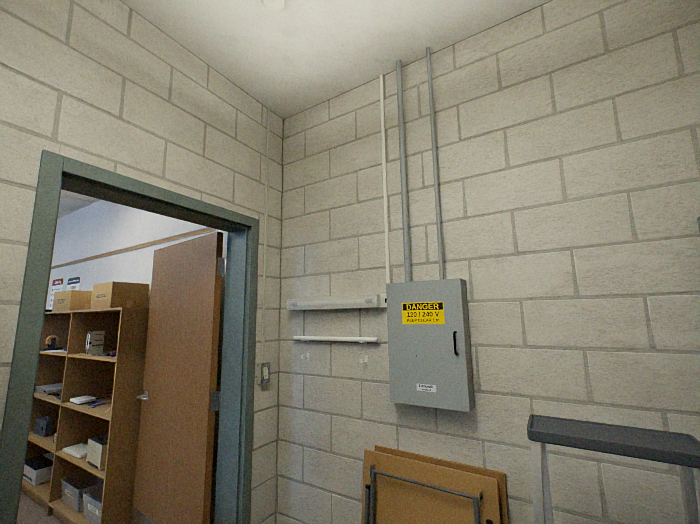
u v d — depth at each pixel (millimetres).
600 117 1329
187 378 2048
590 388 1238
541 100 1453
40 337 1113
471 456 1422
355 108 2001
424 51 1755
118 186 1362
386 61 1818
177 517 1932
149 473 2192
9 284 1071
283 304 2111
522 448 1329
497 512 1256
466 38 1678
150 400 2306
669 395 1123
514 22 1560
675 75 1223
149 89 1528
